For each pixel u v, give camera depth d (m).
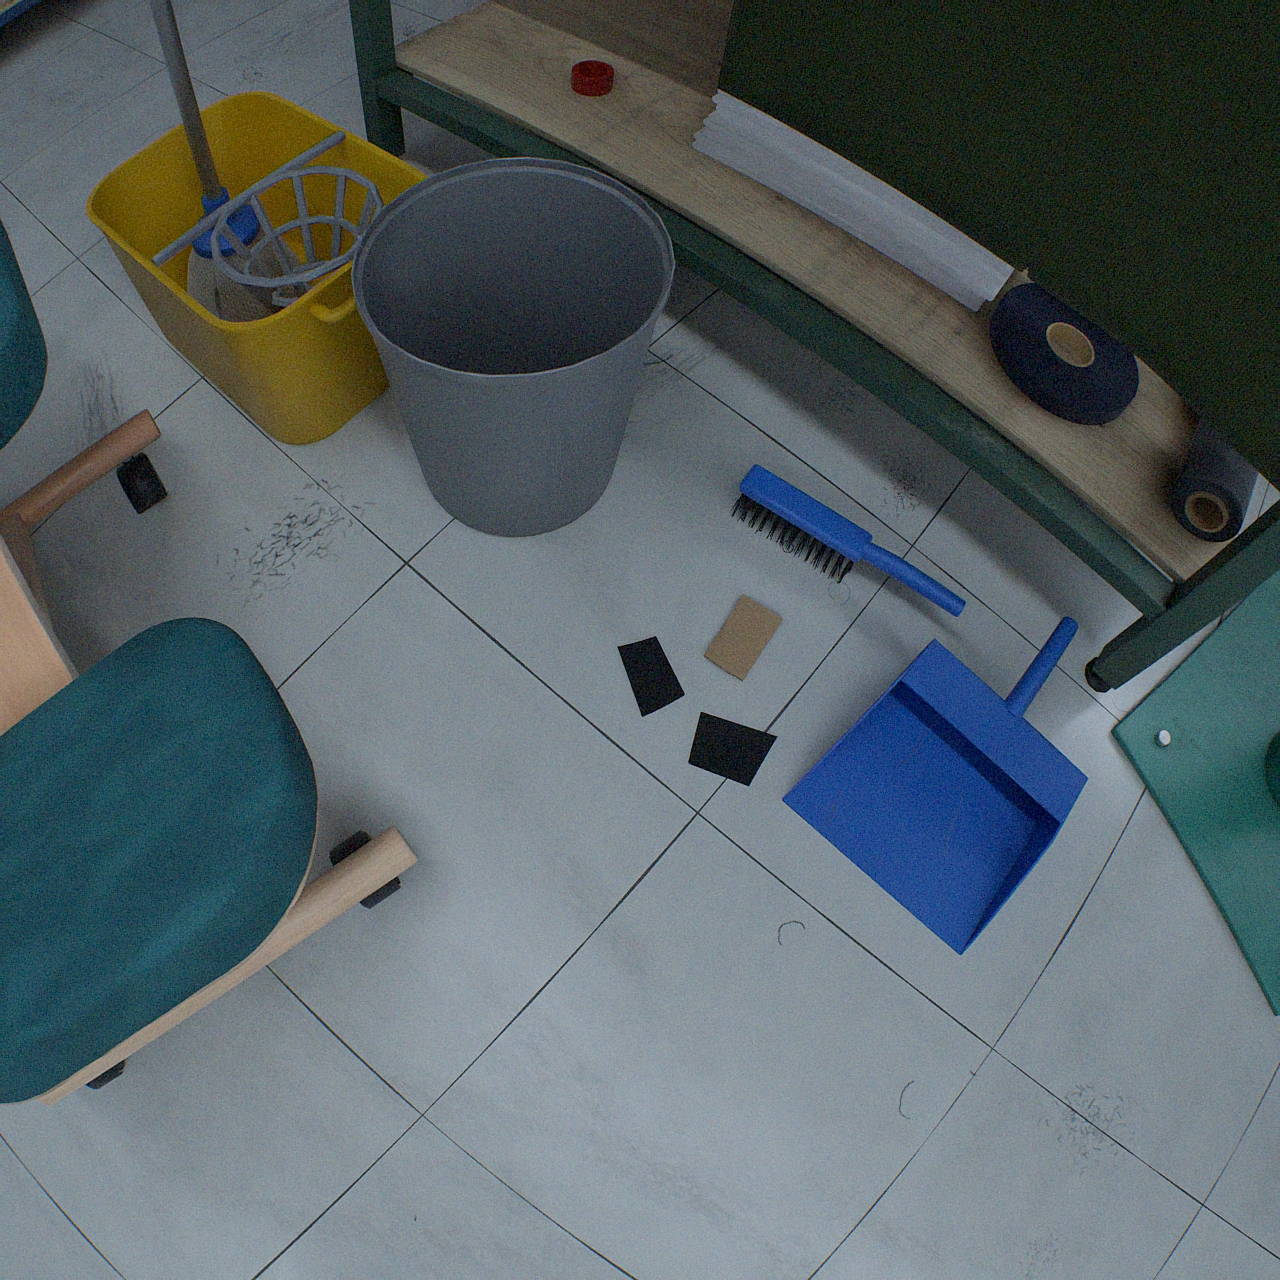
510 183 0.822
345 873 0.739
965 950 0.852
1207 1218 0.725
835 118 0.549
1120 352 0.898
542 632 0.959
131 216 0.946
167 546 0.965
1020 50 0.415
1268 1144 0.760
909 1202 0.747
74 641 0.911
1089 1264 0.711
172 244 0.819
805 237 0.948
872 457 1.077
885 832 0.898
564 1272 0.705
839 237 0.953
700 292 1.161
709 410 1.084
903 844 0.894
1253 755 0.948
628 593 0.983
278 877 0.525
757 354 1.125
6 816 0.527
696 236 0.950
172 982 0.487
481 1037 0.795
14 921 0.476
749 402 1.094
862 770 0.922
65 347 1.072
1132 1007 0.834
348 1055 0.776
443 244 0.858
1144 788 0.936
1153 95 0.376
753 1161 0.762
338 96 1.308
